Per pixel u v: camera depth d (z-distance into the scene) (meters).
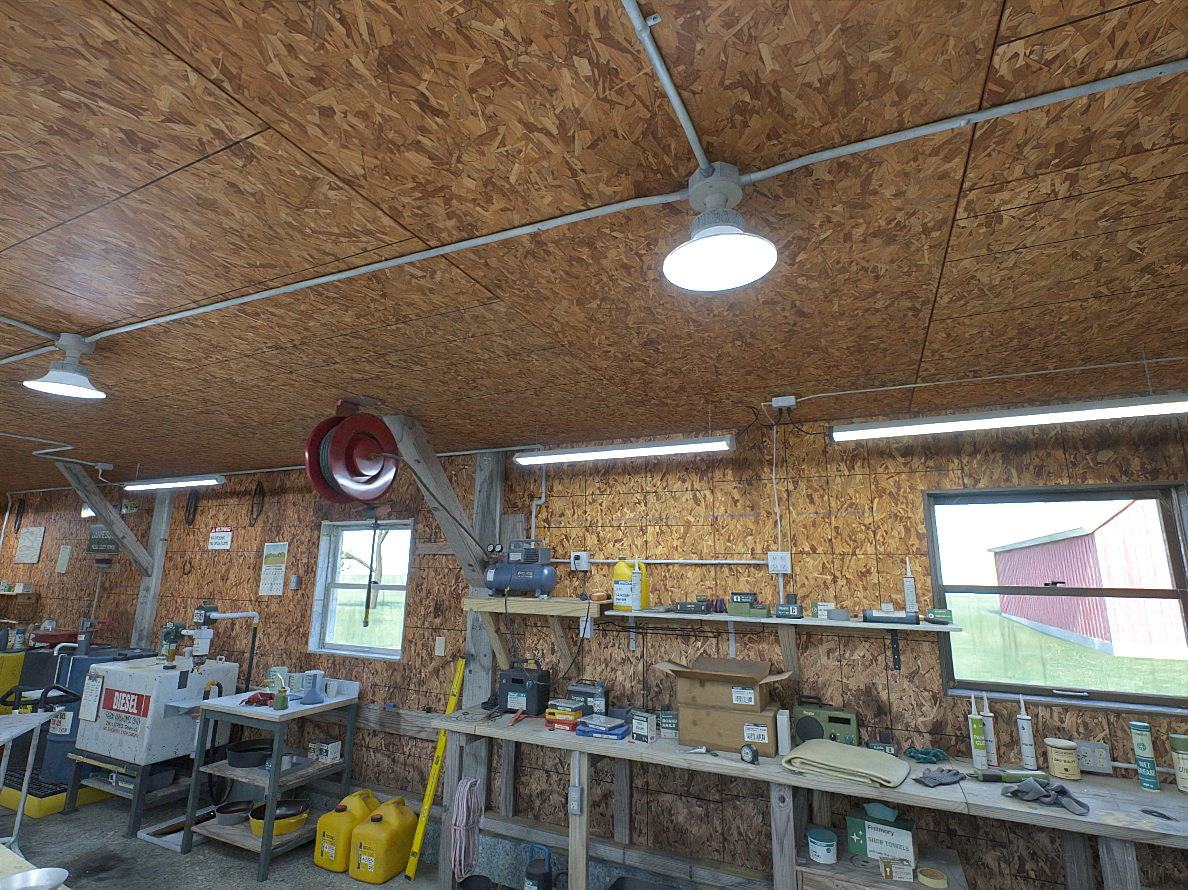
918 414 2.949
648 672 3.276
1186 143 1.119
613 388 2.666
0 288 1.793
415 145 1.159
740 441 3.313
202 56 0.965
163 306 1.898
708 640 3.171
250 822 3.540
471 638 3.747
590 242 1.489
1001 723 2.565
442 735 3.611
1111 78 0.967
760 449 3.255
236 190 1.306
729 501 3.272
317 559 4.565
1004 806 2.044
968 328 1.962
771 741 2.550
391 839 3.320
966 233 1.423
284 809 3.777
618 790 3.179
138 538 5.659
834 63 0.958
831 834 2.349
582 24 0.897
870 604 2.873
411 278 1.688
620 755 2.637
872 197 1.294
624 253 1.538
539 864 2.917
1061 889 2.377
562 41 0.927
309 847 3.672
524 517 3.788
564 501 3.723
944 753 2.499
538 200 1.324
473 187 1.283
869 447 3.017
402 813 3.520
